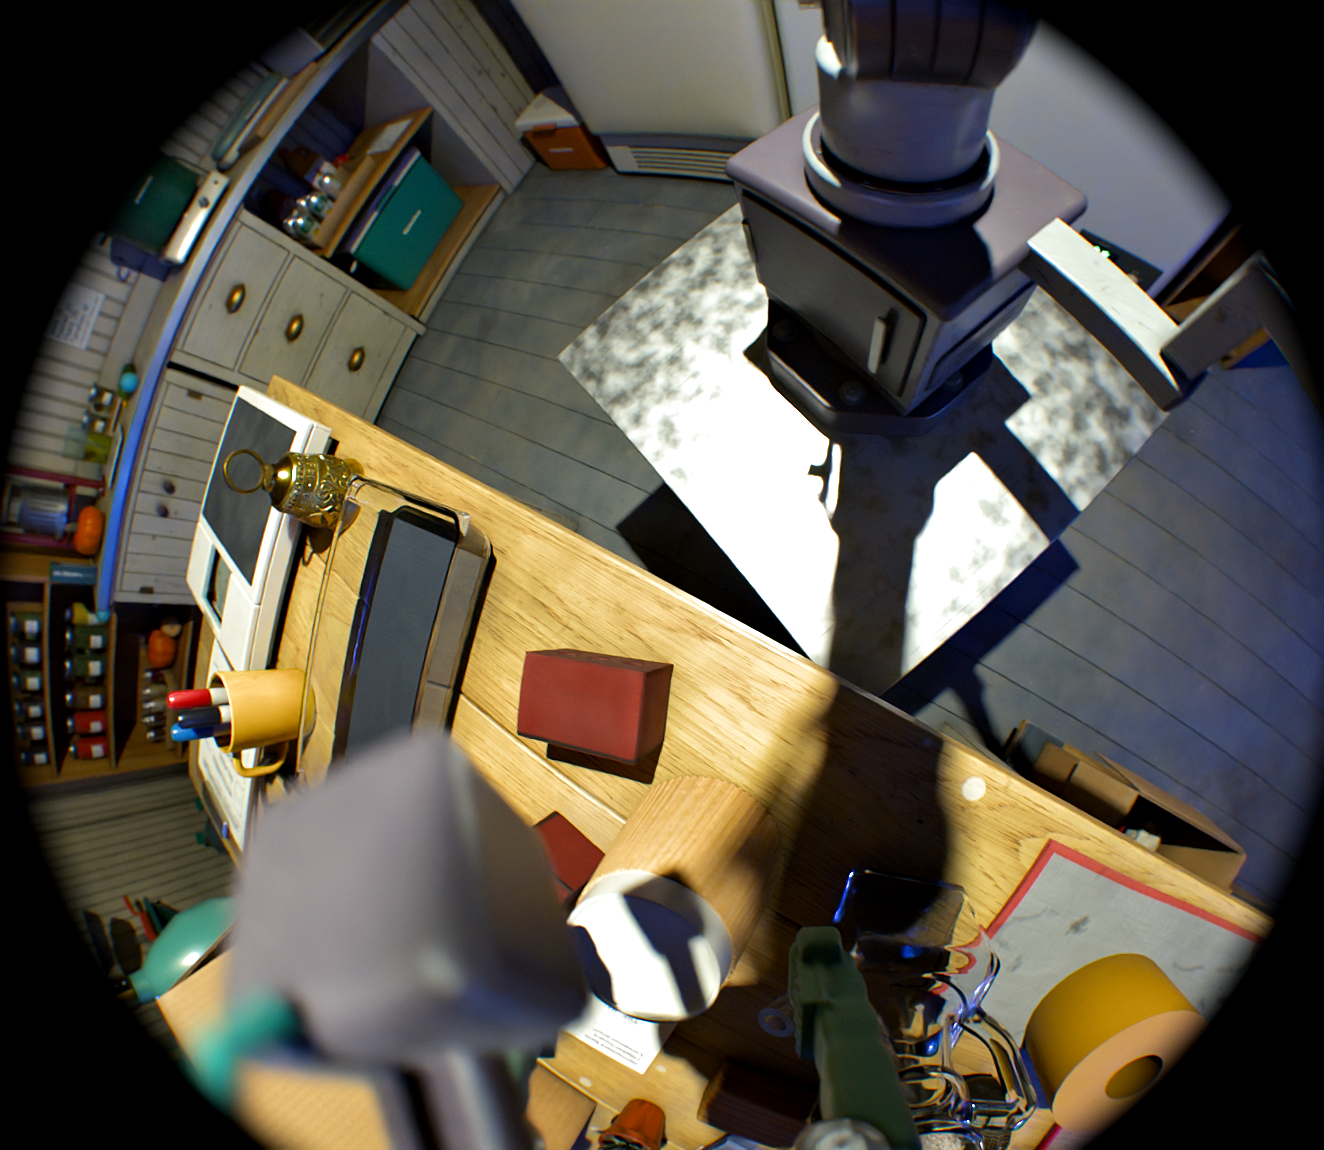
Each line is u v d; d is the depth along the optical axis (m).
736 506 0.449
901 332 0.251
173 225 0.644
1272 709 0.622
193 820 1.667
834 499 0.419
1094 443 0.336
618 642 0.288
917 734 0.230
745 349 0.452
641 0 0.544
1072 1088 0.124
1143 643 0.785
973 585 0.375
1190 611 0.739
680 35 0.623
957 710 0.934
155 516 0.933
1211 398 0.707
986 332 0.268
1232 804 0.647
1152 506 0.783
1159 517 0.776
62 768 0.888
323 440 0.378
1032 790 0.207
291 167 0.960
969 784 0.219
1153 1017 0.115
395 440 0.371
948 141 0.147
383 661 0.352
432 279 1.450
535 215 1.407
